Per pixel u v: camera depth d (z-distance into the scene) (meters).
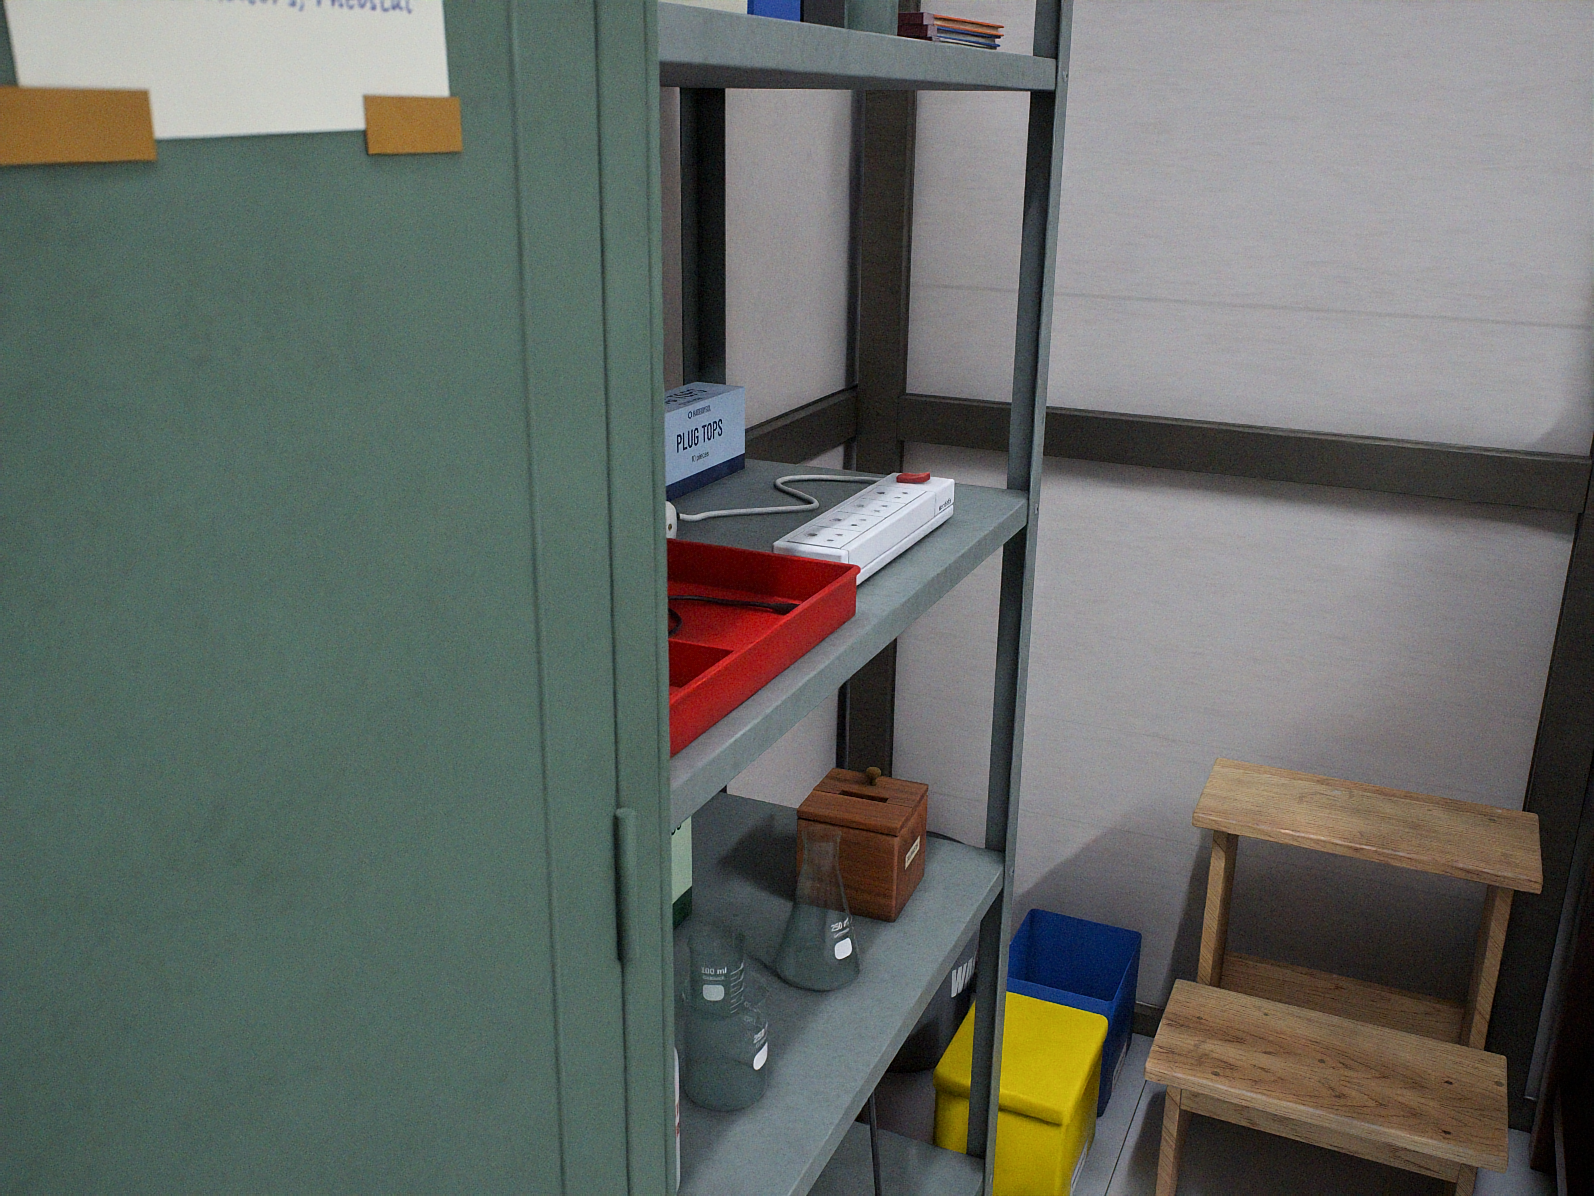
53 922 0.356
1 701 0.334
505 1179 0.570
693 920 1.503
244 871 0.414
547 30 0.488
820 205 1.971
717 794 1.781
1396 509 1.892
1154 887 2.184
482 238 0.472
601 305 0.543
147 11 0.343
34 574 0.337
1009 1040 1.896
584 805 0.585
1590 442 1.780
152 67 0.346
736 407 1.554
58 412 0.337
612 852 0.612
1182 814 2.133
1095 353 1.992
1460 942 2.021
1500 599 1.872
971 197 1.999
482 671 0.507
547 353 0.515
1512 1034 2.002
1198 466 1.954
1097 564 2.076
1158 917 2.196
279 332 0.396
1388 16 1.737
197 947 0.401
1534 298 1.760
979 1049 1.745
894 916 1.502
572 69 0.505
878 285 2.062
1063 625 2.123
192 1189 0.413
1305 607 1.975
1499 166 1.735
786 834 1.685
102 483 0.351
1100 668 2.119
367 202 0.421
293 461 0.408
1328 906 2.083
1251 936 2.144
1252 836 1.818
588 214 0.527
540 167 0.496
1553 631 1.858
